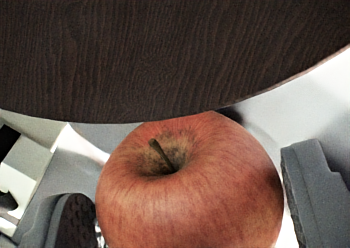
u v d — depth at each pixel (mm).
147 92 93
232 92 82
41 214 115
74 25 106
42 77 102
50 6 108
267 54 80
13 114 156
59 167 195
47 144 156
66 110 97
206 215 105
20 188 147
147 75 95
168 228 106
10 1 108
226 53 87
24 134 153
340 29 69
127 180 115
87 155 184
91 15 106
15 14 107
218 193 106
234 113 149
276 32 80
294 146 105
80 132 175
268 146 155
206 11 93
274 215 116
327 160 153
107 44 102
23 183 144
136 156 127
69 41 105
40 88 100
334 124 141
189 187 106
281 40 79
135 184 112
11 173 142
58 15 107
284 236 191
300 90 136
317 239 82
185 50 93
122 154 127
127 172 119
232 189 107
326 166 97
